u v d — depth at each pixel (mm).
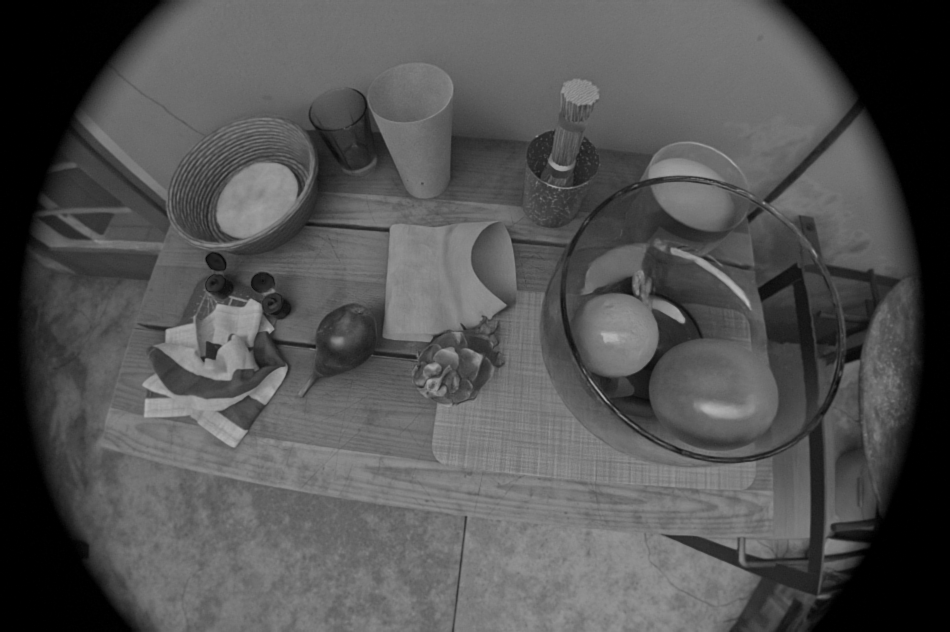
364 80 486
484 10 383
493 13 385
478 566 1076
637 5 353
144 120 566
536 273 488
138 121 567
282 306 458
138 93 507
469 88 485
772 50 362
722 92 432
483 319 429
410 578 1070
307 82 493
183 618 1030
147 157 662
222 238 510
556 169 432
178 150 642
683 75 421
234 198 522
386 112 443
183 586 1060
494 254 493
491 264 492
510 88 478
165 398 448
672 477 411
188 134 601
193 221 492
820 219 617
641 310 336
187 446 435
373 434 435
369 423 439
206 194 524
